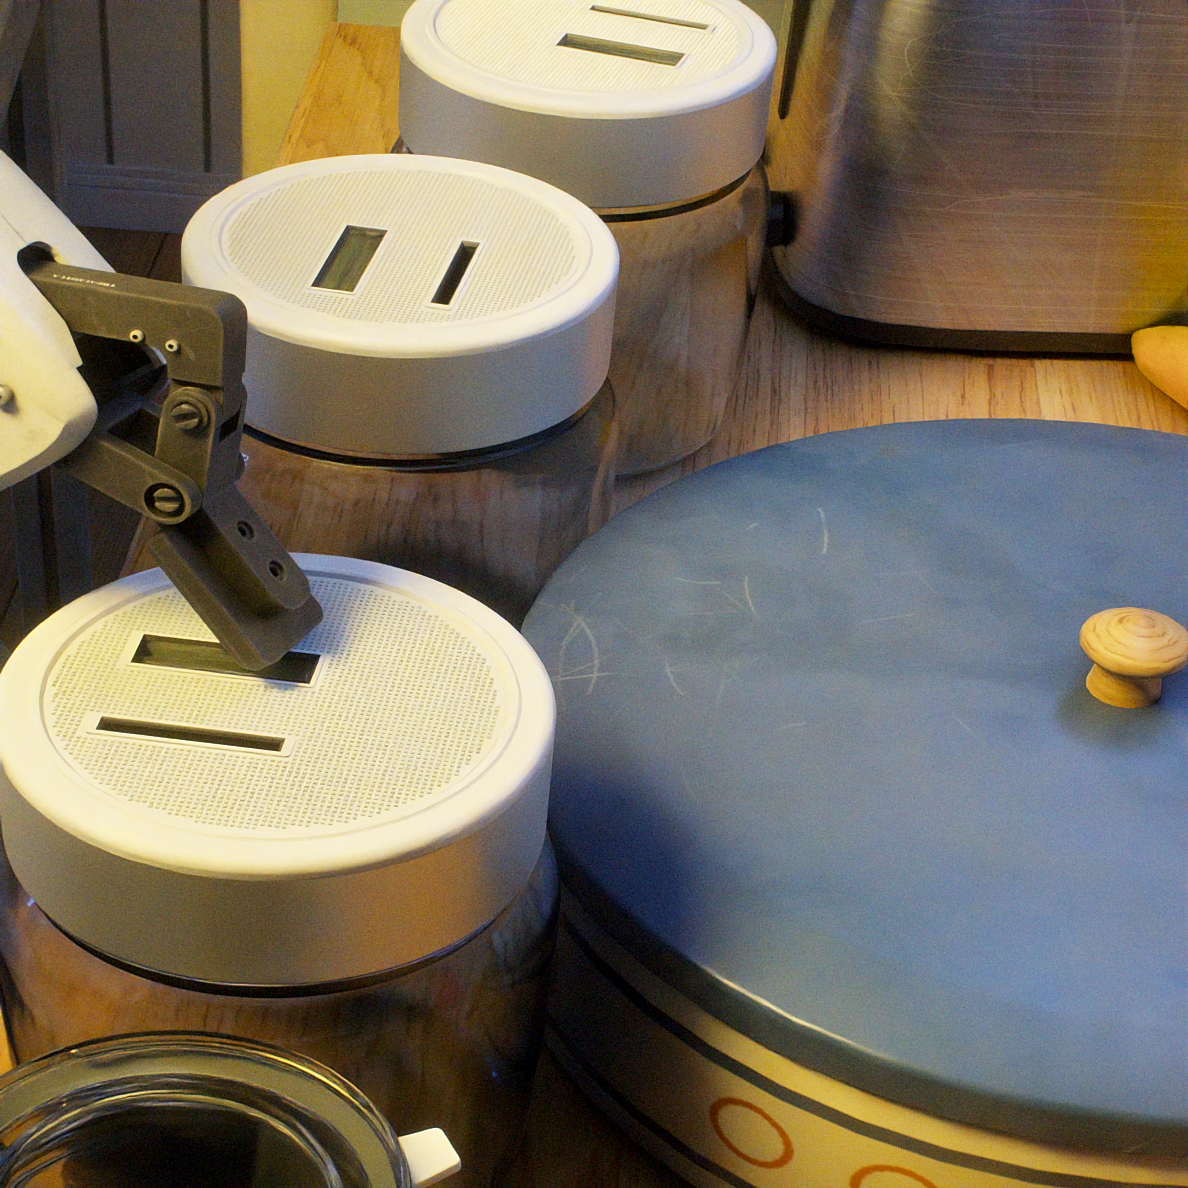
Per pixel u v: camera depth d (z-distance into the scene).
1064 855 0.675
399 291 0.752
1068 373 1.047
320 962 0.580
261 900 0.565
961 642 0.743
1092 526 0.796
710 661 0.733
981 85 0.968
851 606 0.756
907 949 0.647
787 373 1.034
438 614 0.632
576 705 0.719
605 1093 0.711
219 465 0.592
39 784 0.574
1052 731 0.713
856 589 0.763
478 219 0.788
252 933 0.572
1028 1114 0.620
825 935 0.650
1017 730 0.713
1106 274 1.024
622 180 0.872
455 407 0.746
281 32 1.322
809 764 0.699
